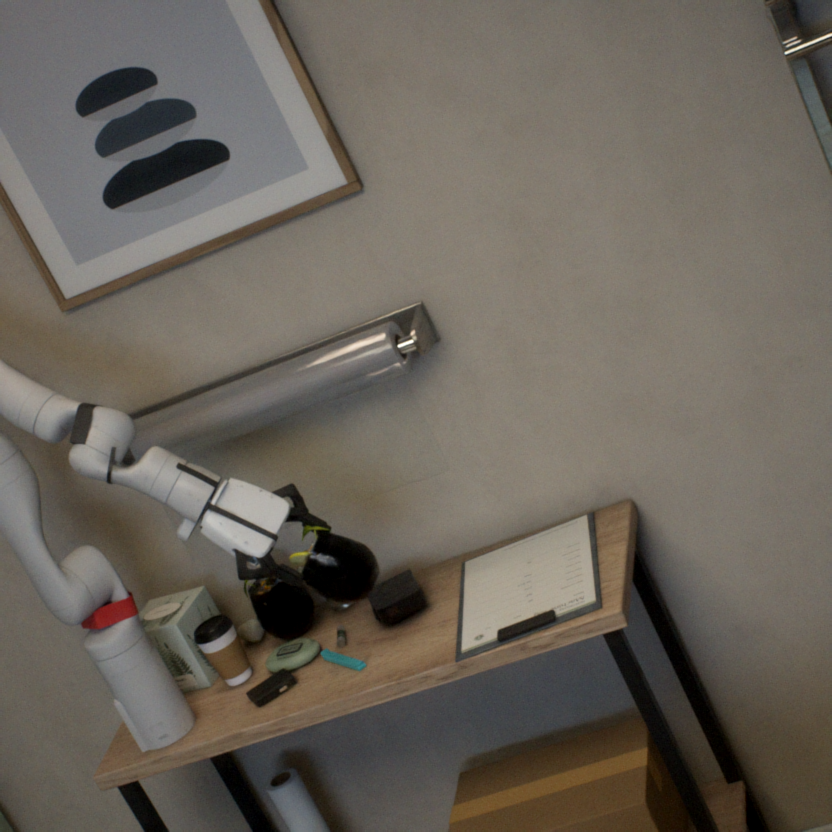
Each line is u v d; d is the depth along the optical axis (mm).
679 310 2736
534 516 2920
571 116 2634
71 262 2831
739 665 2982
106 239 2806
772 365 2752
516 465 2886
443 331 2806
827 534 2858
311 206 2731
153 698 2776
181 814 3280
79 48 2682
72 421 2587
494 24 2593
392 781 3181
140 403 2935
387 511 2954
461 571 2894
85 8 2655
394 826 3222
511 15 2584
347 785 3199
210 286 2830
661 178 2654
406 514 2952
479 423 2864
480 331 2797
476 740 3119
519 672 3049
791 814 3091
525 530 2933
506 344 2800
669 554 2914
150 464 2552
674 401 2800
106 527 3044
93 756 3253
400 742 3144
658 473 2856
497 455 2883
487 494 2915
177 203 2764
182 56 2665
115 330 2886
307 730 3161
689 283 2716
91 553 2733
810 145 2602
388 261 2770
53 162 2765
